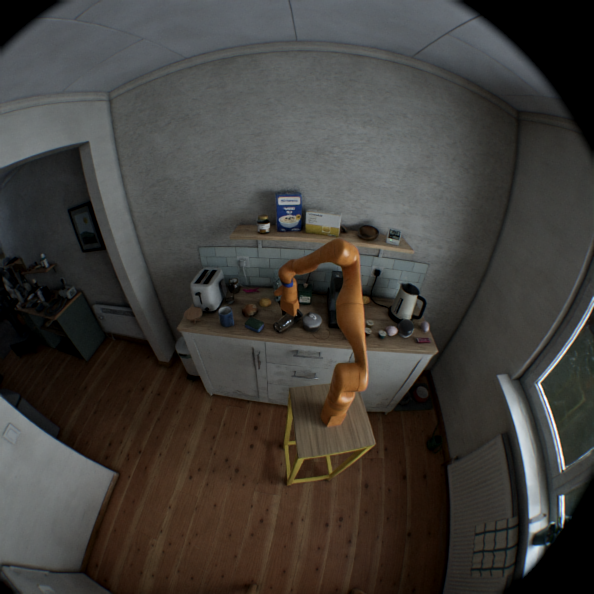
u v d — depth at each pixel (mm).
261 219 1159
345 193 1100
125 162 1151
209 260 1565
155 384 2034
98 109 790
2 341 2548
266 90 796
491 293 1041
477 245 1016
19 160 472
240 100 852
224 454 1523
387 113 737
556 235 387
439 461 1211
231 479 1368
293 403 902
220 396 1931
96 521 923
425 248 1166
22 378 1964
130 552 823
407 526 895
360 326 652
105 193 1130
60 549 492
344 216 1189
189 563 840
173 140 1042
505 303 891
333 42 511
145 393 1952
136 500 1174
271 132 957
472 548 383
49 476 702
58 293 2145
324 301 1460
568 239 302
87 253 1743
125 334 2311
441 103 572
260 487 1316
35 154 546
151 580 672
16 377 1962
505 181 668
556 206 332
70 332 1984
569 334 357
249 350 1374
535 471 313
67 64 273
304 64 656
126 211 1368
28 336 2214
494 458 642
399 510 1013
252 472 1408
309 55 612
